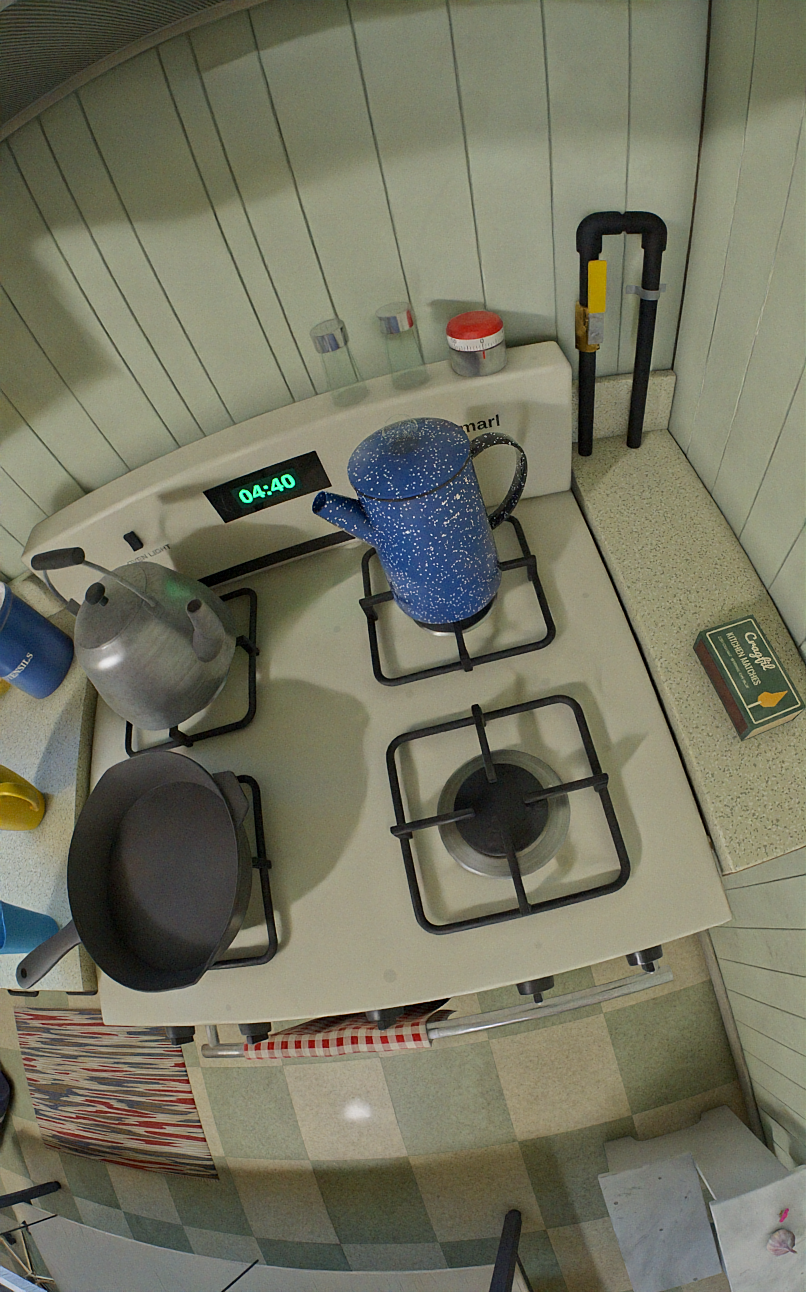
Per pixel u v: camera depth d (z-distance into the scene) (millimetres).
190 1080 1113
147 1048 1140
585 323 494
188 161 238
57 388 382
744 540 612
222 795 446
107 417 451
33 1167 868
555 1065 1141
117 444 491
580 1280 854
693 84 258
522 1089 1118
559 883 493
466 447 416
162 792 501
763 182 294
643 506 650
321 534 642
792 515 494
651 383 630
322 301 439
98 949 395
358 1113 1094
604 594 621
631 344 586
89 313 329
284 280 400
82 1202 846
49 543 474
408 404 504
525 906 447
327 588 652
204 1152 1009
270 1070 1140
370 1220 951
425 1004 732
